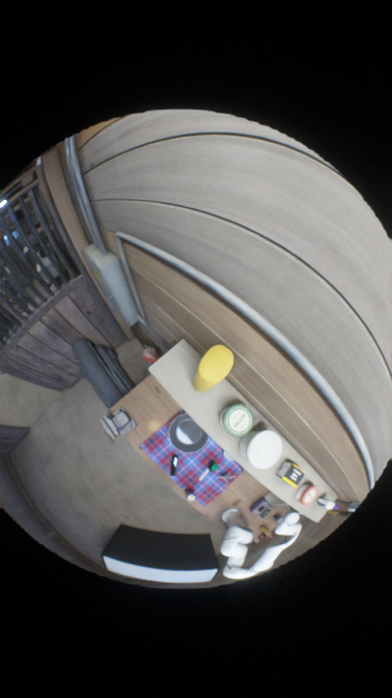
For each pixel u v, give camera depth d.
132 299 0.859
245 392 0.493
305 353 0.202
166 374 0.564
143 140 0.085
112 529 0.951
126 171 0.175
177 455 0.801
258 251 0.165
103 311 1.464
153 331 0.994
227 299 0.250
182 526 1.052
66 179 0.318
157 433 0.863
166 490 1.304
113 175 0.200
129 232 0.369
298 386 0.256
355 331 0.105
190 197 0.166
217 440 0.459
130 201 0.258
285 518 0.295
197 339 0.528
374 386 0.092
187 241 0.250
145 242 0.353
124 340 2.115
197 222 0.200
